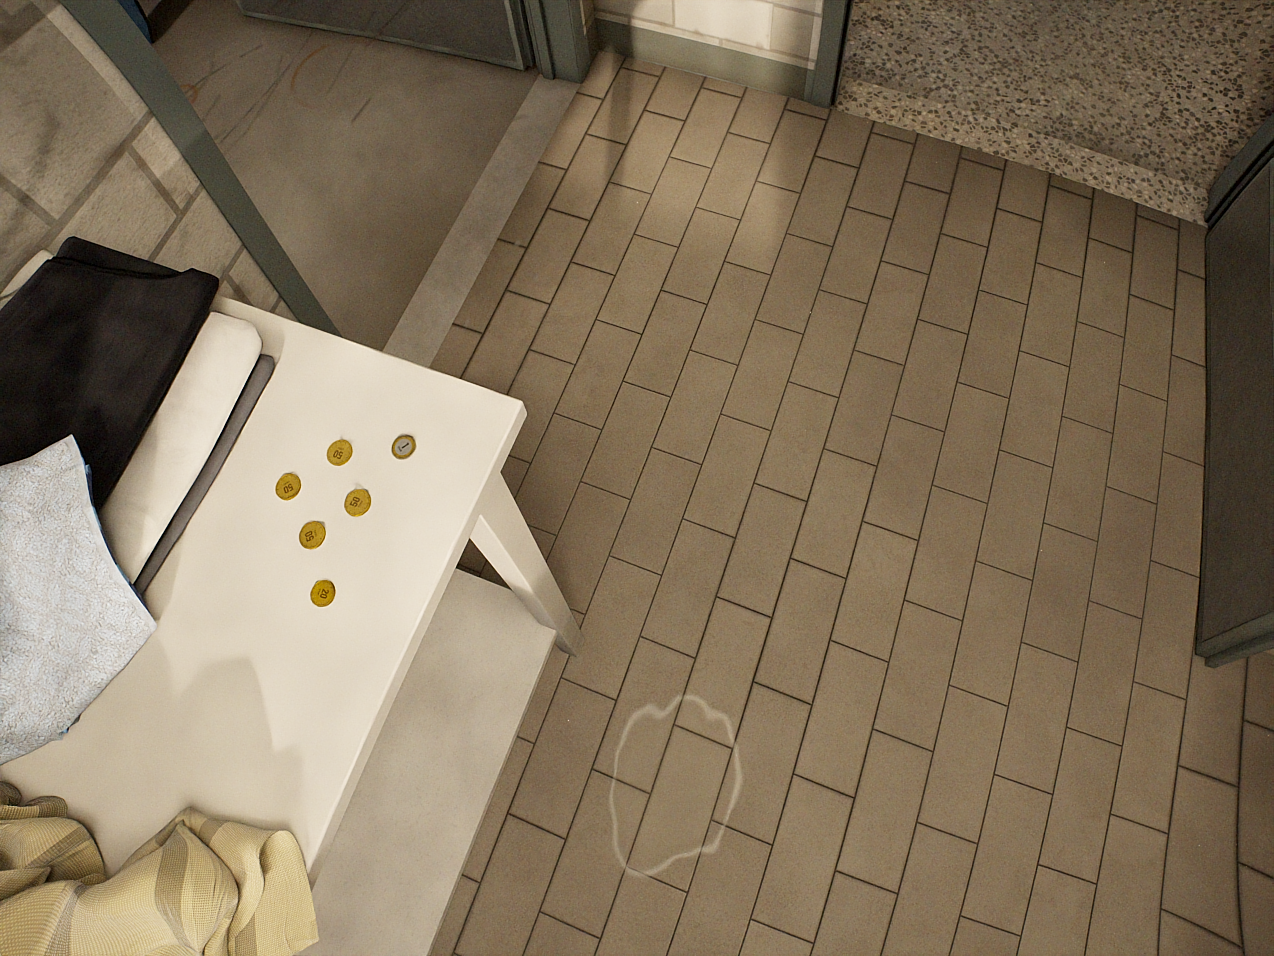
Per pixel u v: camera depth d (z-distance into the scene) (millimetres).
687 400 1710
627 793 1408
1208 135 1965
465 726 1250
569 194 1942
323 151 2035
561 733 1452
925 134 1979
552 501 1630
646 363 1750
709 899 1336
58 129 809
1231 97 2014
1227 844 1325
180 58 2228
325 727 632
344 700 640
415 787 1216
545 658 1289
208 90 2164
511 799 1411
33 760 627
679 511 1611
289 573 684
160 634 665
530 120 2043
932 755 1413
